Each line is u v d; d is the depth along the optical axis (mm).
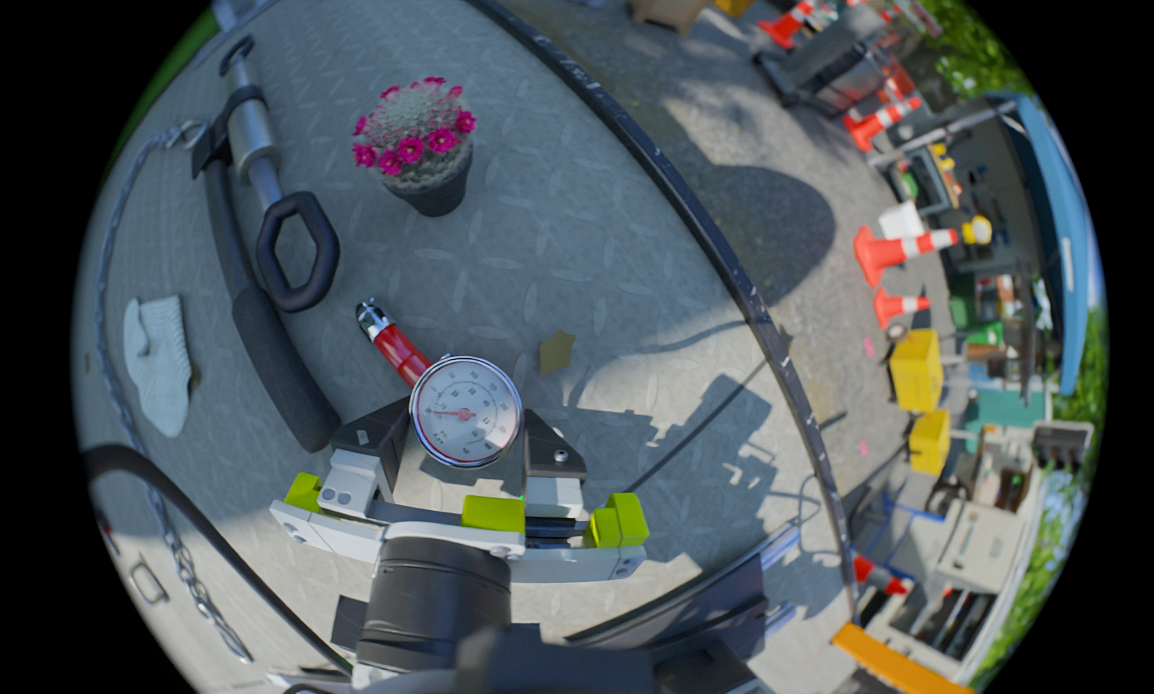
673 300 219
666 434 217
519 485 192
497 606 79
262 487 139
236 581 113
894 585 749
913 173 1825
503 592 87
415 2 157
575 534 130
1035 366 926
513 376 192
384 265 171
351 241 164
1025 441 685
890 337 1738
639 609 213
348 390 165
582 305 203
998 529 1008
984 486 1577
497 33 184
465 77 179
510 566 102
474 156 184
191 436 114
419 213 176
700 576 228
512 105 190
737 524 236
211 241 122
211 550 106
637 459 212
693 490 224
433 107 102
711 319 227
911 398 1569
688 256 223
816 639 305
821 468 251
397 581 69
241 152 95
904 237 1371
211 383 126
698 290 225
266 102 112
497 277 190
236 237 118
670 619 192
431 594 68
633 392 211
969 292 2208
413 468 175
